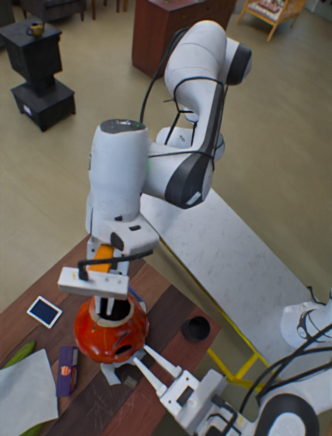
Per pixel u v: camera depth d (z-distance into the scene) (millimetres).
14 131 2242
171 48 610
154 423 757
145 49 2748
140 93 2808
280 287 1078
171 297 961
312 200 2509
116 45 3214
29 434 655
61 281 317
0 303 1569
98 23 3431
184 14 2492
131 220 395
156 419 764
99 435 716
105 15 3586
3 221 1829
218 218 1189
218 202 1234
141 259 1011
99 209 375
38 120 2185
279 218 2317
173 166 402
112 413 751
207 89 453
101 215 377
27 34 1705
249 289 1049
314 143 2975
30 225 1855
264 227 2237
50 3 2812
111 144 340
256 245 1157
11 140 2189
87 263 294
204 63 468
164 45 2595
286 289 1079
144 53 2793
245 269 1089
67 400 745
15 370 732
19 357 746
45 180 2059
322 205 2504
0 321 813
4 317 821
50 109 2178
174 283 1850
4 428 674
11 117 2316
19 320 826
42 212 1922
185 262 1055
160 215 1140
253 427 389
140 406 774
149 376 481
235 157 2589
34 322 833
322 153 2913
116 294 326
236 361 1667
